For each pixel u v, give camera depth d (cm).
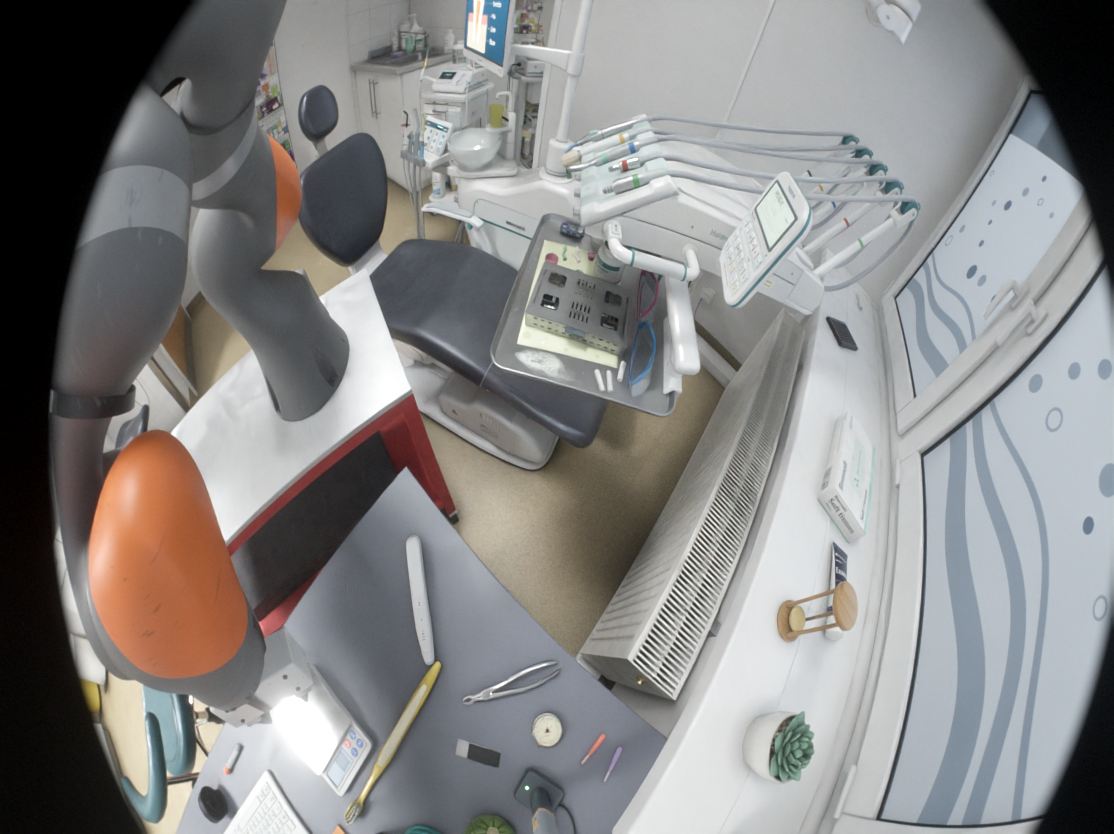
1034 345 18.9
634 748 48.6
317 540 83.2
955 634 26.5
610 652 74.8
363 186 99.3
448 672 47.2
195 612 8.4
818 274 55.5
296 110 119.4
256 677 15.6
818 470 56.5
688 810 30.5
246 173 18.1
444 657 48.0
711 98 107.3
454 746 42.6
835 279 100.2
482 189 118.1
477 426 133.9
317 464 54.2
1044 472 15.2
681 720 38.0
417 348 107.8
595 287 66.7
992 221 33.3
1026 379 22.0
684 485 123.8
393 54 136.3
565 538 137.1
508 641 51.6
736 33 79.4
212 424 46.0
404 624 48.1
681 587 69.1
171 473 8.0
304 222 79.0
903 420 63.9
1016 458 22.9
